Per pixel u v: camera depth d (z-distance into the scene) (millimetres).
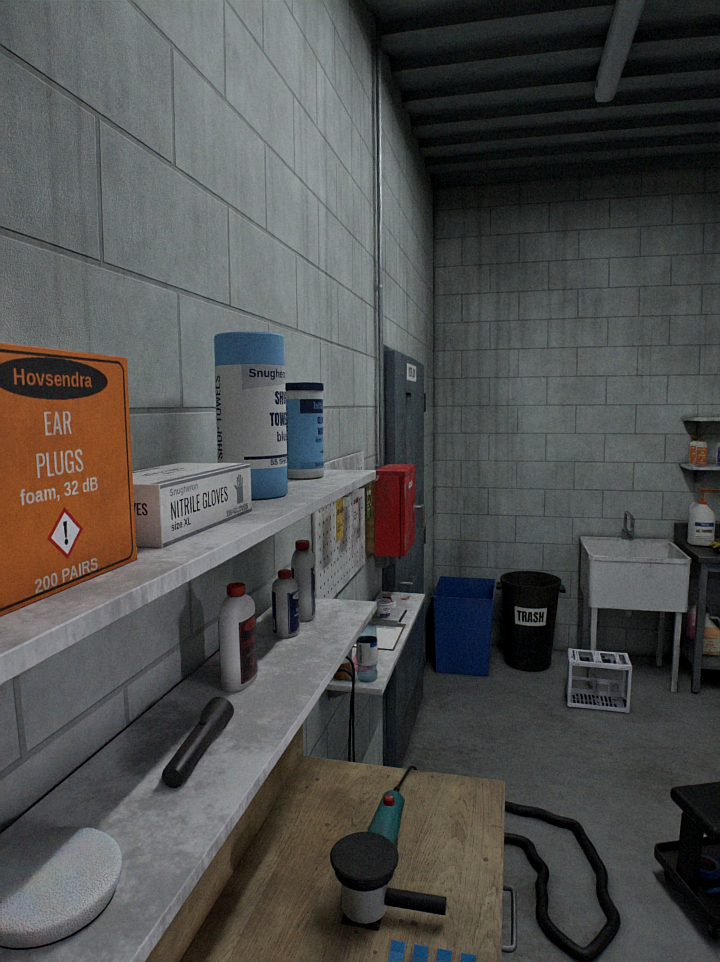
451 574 4684
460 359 4489
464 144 3619
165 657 1010
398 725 2944
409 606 2544
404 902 1070
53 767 753
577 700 3741
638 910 2139
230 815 698
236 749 837
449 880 1177
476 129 3525
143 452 942
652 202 4064
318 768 1567
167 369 1004
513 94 3015
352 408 2204
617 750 3191
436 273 4460
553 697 3806
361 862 1070
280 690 1016
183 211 1040
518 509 4510
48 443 485
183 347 1052
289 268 1551
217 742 855
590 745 3248
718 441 4134
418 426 3419
